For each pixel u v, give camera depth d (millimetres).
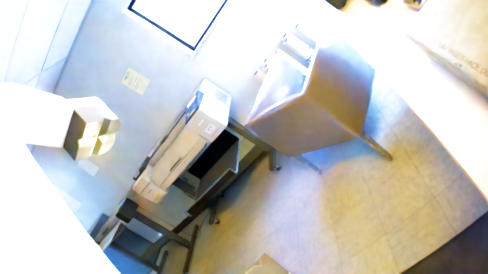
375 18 827
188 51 3099
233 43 2912
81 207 4511
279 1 2641
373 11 861
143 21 3127
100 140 114
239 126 2909
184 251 3527
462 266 779
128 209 3311
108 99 3543
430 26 437
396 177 1390
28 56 2504
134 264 4066
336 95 1519
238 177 3514
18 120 95
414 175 1278
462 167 336
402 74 584
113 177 4039
